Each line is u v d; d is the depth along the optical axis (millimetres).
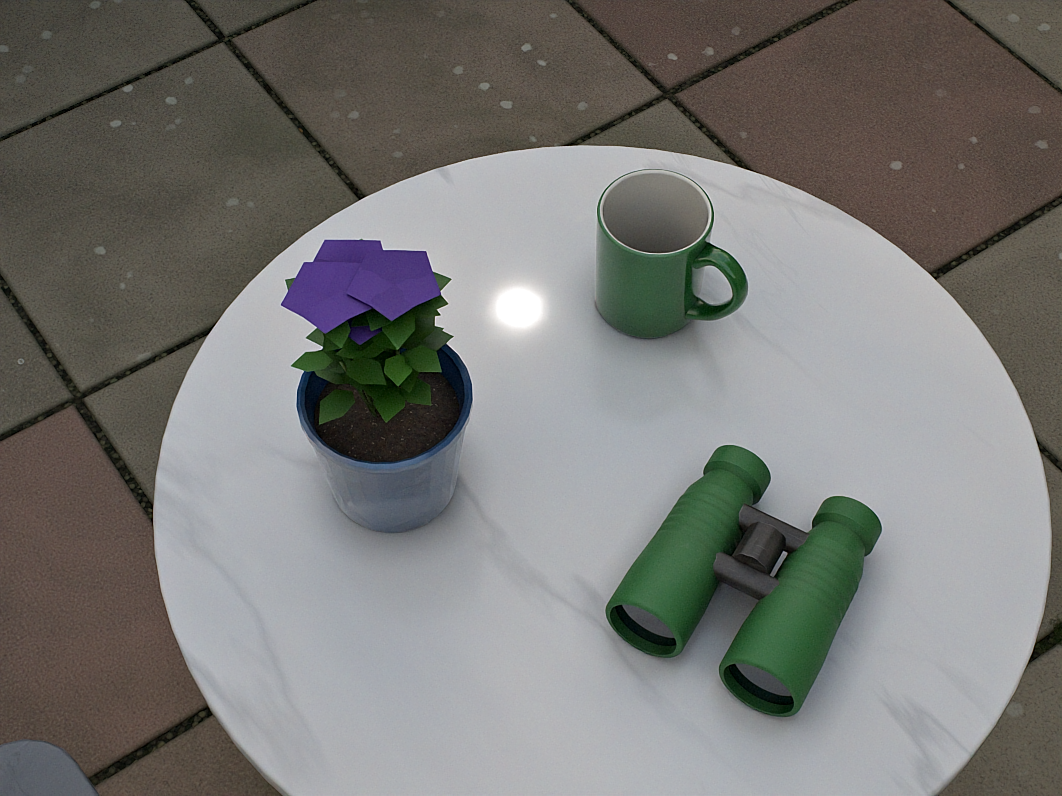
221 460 1120
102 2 2442
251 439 1130
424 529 1089
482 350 1174
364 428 1035
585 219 1246
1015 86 2344
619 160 1281
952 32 2409
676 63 2371
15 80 2349
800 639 986
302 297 946
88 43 2392
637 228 1189
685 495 1059
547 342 1179
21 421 2012
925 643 1042
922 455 1124
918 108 2319
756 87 2343
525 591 1063
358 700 1019
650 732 1007
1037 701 1802
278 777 990
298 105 2322
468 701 1018
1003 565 1075
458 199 1257
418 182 1267
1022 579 1069
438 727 1008
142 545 1910
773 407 1146
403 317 955
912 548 1082
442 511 1097
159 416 2015
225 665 1032
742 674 1005
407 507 1054
